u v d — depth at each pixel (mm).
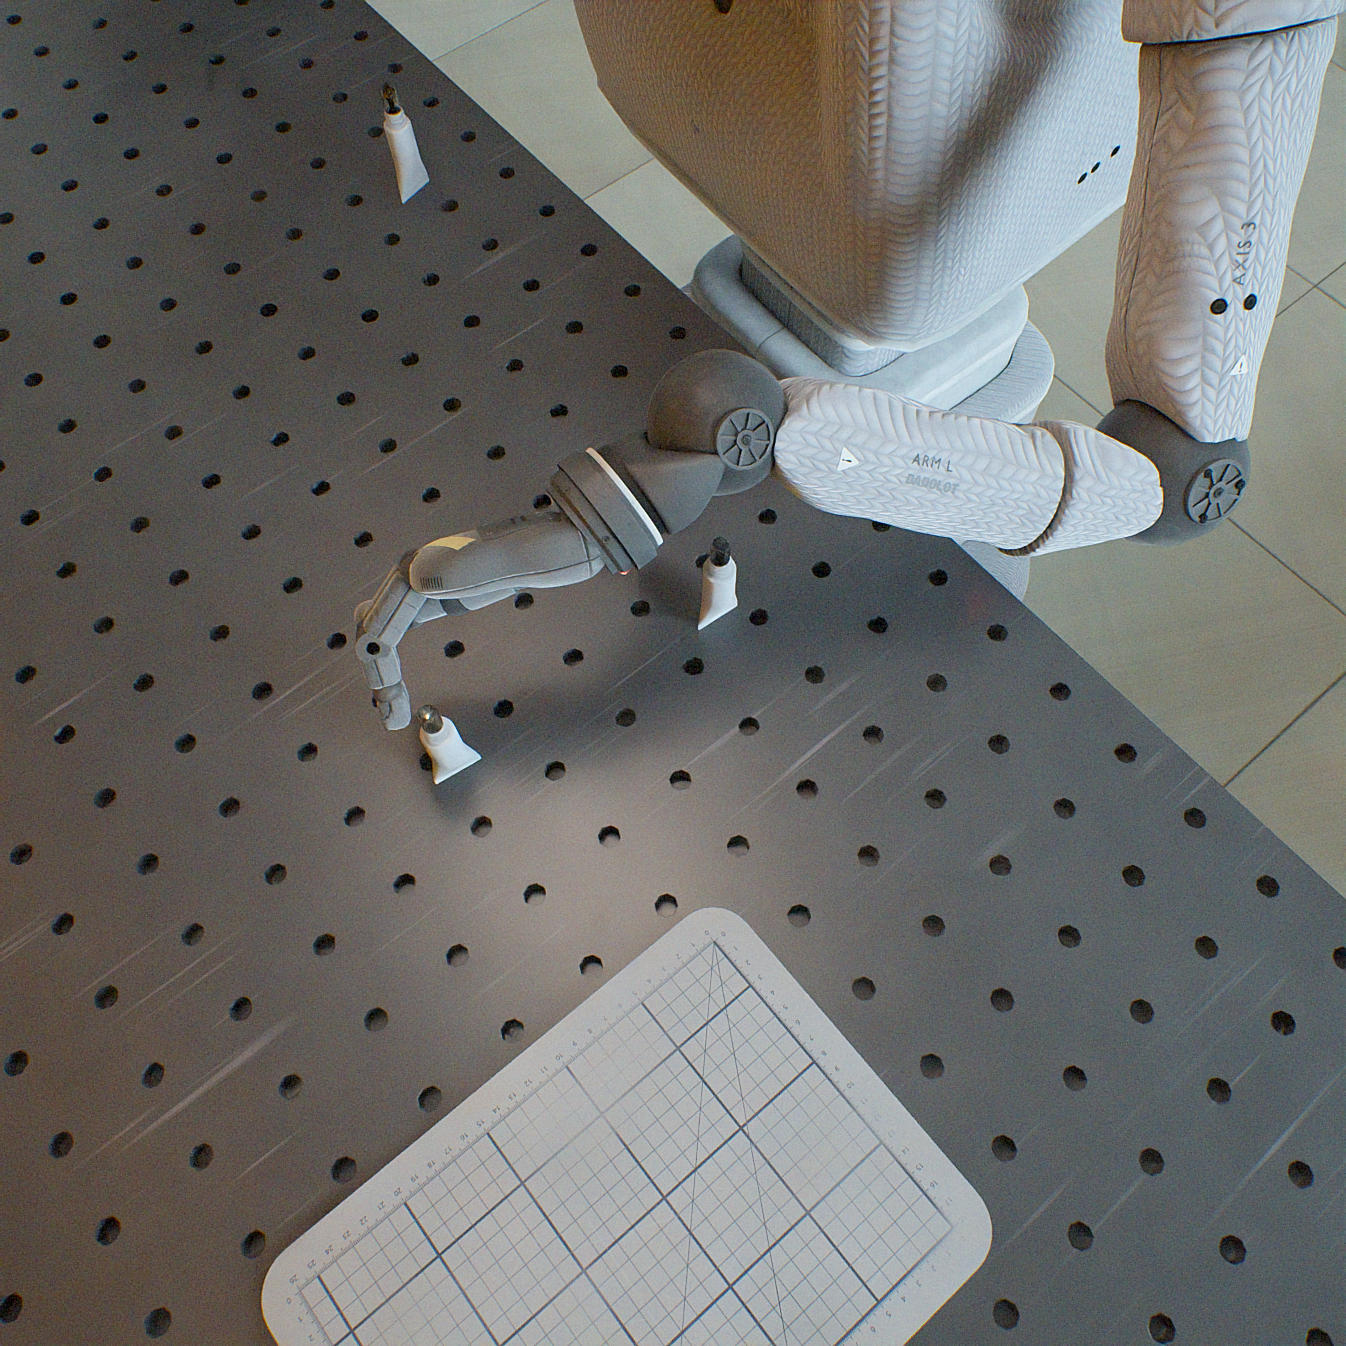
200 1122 575
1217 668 1529
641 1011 594
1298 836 1430
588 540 537
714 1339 531
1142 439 637
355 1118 576
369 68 906
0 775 656
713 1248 547
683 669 680
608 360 779
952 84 610
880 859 630
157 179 856
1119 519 633
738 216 876
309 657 686
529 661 683
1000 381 1167
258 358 783
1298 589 1579
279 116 884
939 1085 579
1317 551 1604
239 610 700
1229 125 544
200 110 888
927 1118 573
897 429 569
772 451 547
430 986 603
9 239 832
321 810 645
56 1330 537
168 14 936
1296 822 1437
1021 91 646
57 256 825
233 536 722
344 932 615
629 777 651
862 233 737
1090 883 623
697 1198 556
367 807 645
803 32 696
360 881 627
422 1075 584
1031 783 647
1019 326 1119
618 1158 564
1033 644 685
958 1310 537
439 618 696
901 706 668
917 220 707
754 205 834
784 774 651
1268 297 591
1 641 692
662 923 616
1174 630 1554
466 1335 533
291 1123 575
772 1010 594
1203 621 1559
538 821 641
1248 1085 578
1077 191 786
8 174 860
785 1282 541
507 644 688
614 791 648
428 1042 591
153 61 912
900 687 673
